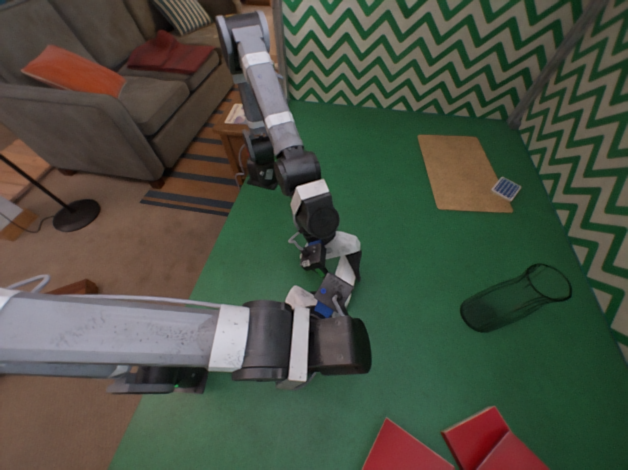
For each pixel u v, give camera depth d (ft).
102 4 5.853
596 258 1.963
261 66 1.368
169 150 5.693
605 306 1.847
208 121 7.323
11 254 4.844
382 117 3.323
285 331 0.778
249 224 2.337
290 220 2.361
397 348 1.733
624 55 1.990
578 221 2.158
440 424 1.496
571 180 2.287
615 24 2.102
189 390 1.582
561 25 2.437
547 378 1.629
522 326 1.813
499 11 2.435
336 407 1.545
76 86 4.626
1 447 3.232
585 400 1.561
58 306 0.609
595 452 1.423
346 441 1.453
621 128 1.928
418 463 1.283
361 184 2.625
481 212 2.409
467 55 2.769
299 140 1.371
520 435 1.466
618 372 1.647
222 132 4.595
